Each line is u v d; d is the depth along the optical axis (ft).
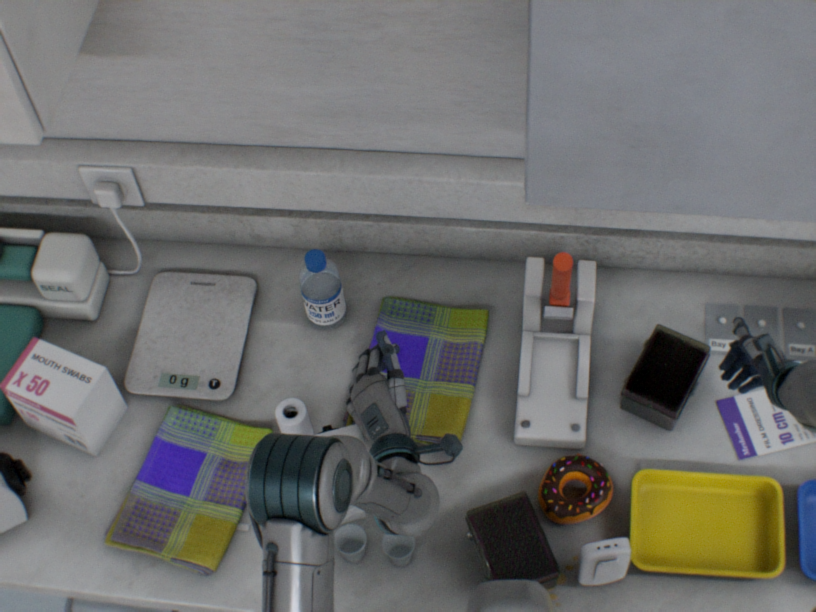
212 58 5.206
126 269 6.252
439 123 5.401
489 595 2.951
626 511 5.337
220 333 5.925
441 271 6.121
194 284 6.099
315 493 3.629
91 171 5.677
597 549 4.848
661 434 5.537
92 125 5.687
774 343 5.153
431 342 5.845
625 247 5.911
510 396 5.699
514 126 5.358
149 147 5.707
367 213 5.764
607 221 5.594
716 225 5.518
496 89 5.171
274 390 5.795
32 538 5.431
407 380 5.744
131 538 5.311
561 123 4.006
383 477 4.283
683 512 5.304
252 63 5.206
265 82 5.301
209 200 5.819
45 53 4.071
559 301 5.330
